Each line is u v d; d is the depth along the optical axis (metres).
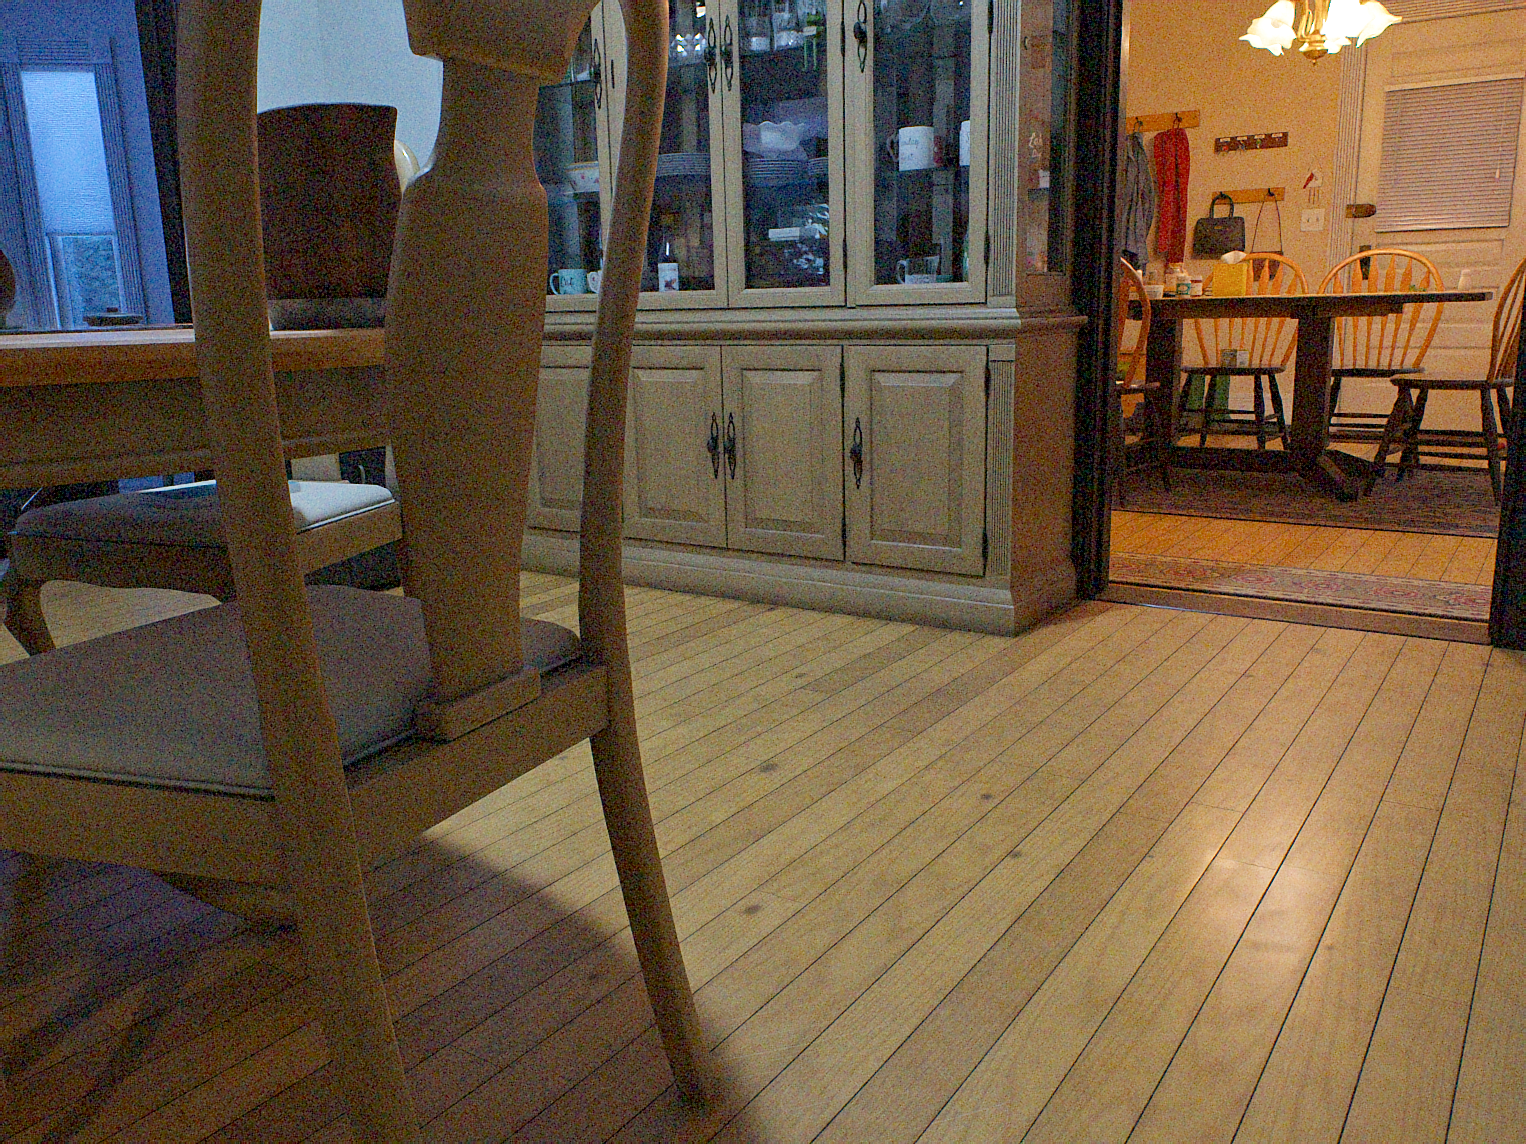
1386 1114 1.177
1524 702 2.321
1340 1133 1.152
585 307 3.420
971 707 2.368
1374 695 2.381
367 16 3.464
